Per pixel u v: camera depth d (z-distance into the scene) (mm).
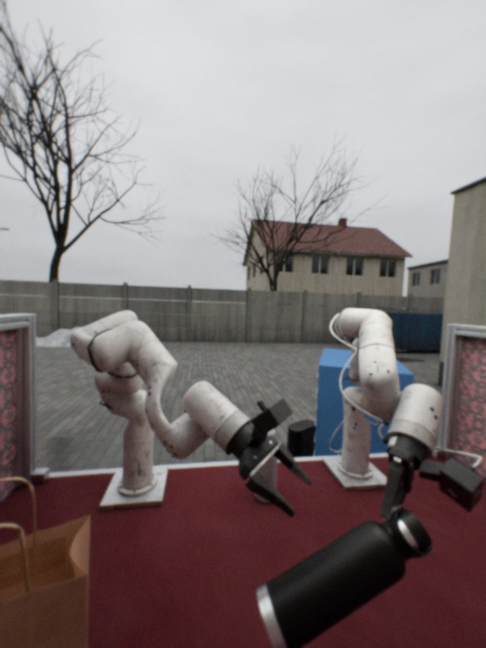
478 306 4576
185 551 715
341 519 838
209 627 555
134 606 588
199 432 579
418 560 717
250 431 518
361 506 896
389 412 610
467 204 4817
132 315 770
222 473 1038
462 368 1172
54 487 939
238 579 649
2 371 853
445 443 1199
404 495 501
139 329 658
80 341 646
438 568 698
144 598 603
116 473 991
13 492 913
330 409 1692
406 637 553
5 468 882
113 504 845
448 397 1188
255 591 624
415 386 588
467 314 4755
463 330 1138
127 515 826
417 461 500
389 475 468
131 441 883
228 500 899
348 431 1031
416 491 981
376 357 617
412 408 551
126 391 848
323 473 1061
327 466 1091
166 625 556
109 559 689
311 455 2560
